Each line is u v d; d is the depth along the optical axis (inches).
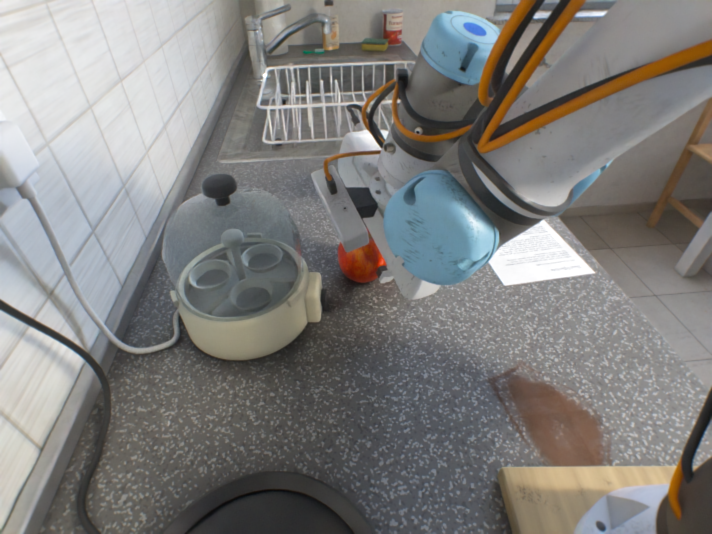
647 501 9.46
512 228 8.15
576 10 5.20
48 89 14.98
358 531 11.42
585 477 12.47
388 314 18.68
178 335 17.61
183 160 29.34
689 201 87.40
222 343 15.79
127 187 20.56
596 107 6.01
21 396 12.63
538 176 7.18
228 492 12.21
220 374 16.33
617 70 5.63
